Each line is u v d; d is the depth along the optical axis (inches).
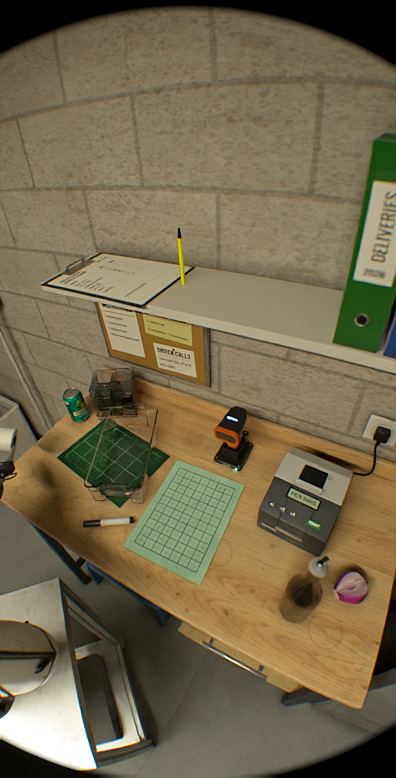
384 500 35.17
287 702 43.39
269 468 39.45
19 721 23.80
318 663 24.91
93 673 44.80
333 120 20.48
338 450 38.19
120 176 31.14
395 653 50.43
